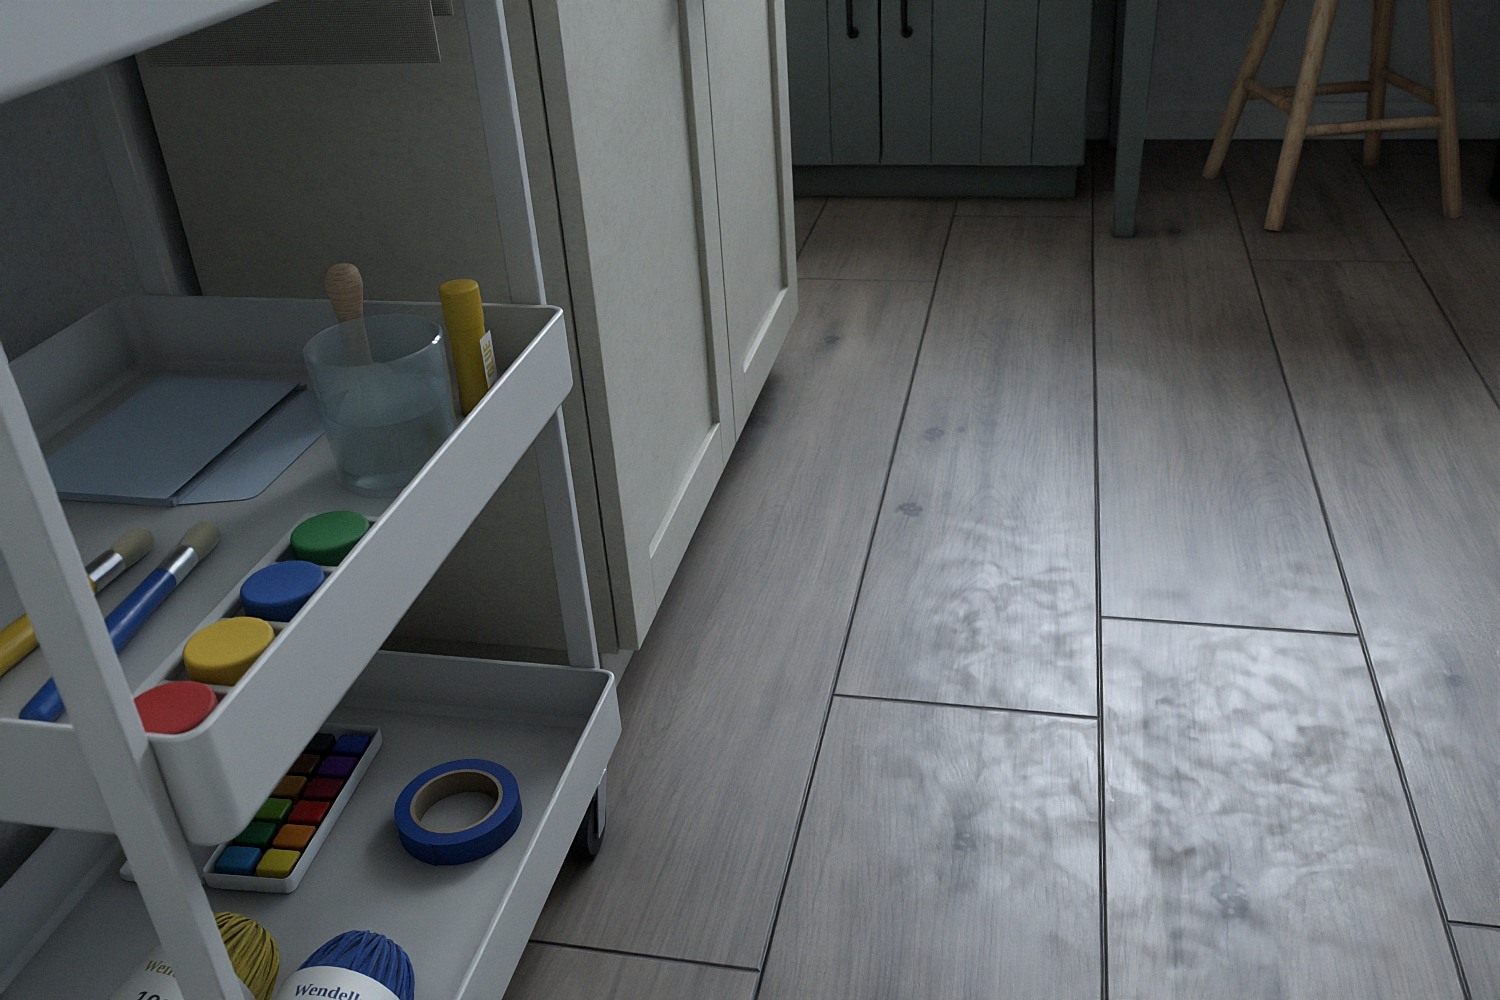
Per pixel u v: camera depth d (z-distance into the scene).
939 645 1.303
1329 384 1.740
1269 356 1.823
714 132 1.359
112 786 0.521
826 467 1.626
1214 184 2.473
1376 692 1.205
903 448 1.656
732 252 1.464
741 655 1.308
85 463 0.838
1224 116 2.437
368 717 1.099
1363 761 1.129
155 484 0.809
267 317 0.941
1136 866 1.042
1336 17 2.578
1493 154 2.531
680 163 1.272
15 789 0.554
